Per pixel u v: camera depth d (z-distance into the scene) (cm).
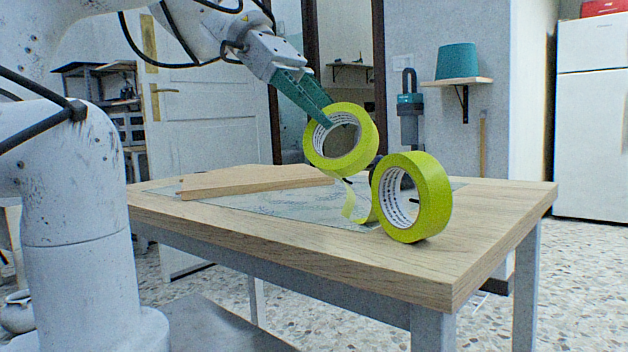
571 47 264.1
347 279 38.9
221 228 52.4
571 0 308.2
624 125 251.1
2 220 197.1
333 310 175.4
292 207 60.9
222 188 72.7
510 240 44.8
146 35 197.8
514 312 70.3
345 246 42.0
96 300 29.7
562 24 265.5
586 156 267.8
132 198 76.8
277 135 278.6
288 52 56.7
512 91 168.4
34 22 37.6
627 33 243.0
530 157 258.4
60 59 417.7
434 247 40.1
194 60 58.2
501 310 166.1
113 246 30.6
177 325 49.5
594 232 255.8
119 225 31.2
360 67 413.5
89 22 437.3
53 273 28.4
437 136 189.9
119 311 31.1
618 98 251.1
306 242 44.1
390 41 198.9
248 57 55.1
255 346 44.0
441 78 164.3
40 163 27.1
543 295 176.5
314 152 50.9
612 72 251.2
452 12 176.2
